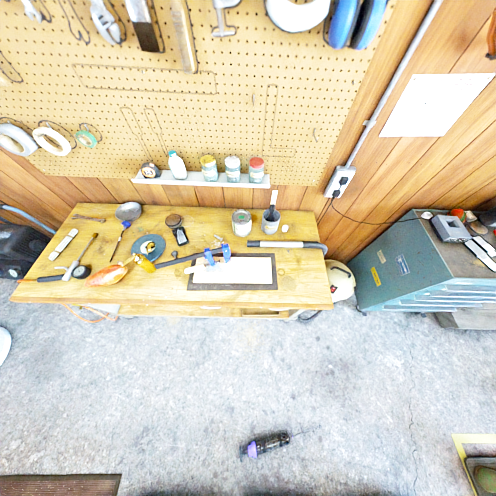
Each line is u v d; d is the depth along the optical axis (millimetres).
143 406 1318
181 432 1255
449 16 492
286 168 882
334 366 1490
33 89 626
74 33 512
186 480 1143
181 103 655
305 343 1570
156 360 1466
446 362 1534
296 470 1182
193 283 897
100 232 1038
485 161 861
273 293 890
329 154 815
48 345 1492
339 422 1312
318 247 1017
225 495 1118
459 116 700
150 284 890
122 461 1175
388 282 1289
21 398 1316
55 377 1386
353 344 1579
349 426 1303
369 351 1556
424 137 770
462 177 942
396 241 1231
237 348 1531
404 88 628
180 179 862
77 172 922
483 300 1134
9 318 1586
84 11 478
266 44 525
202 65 566
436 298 1130
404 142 790
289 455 1217
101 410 1298
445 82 611
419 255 1062
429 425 1321
